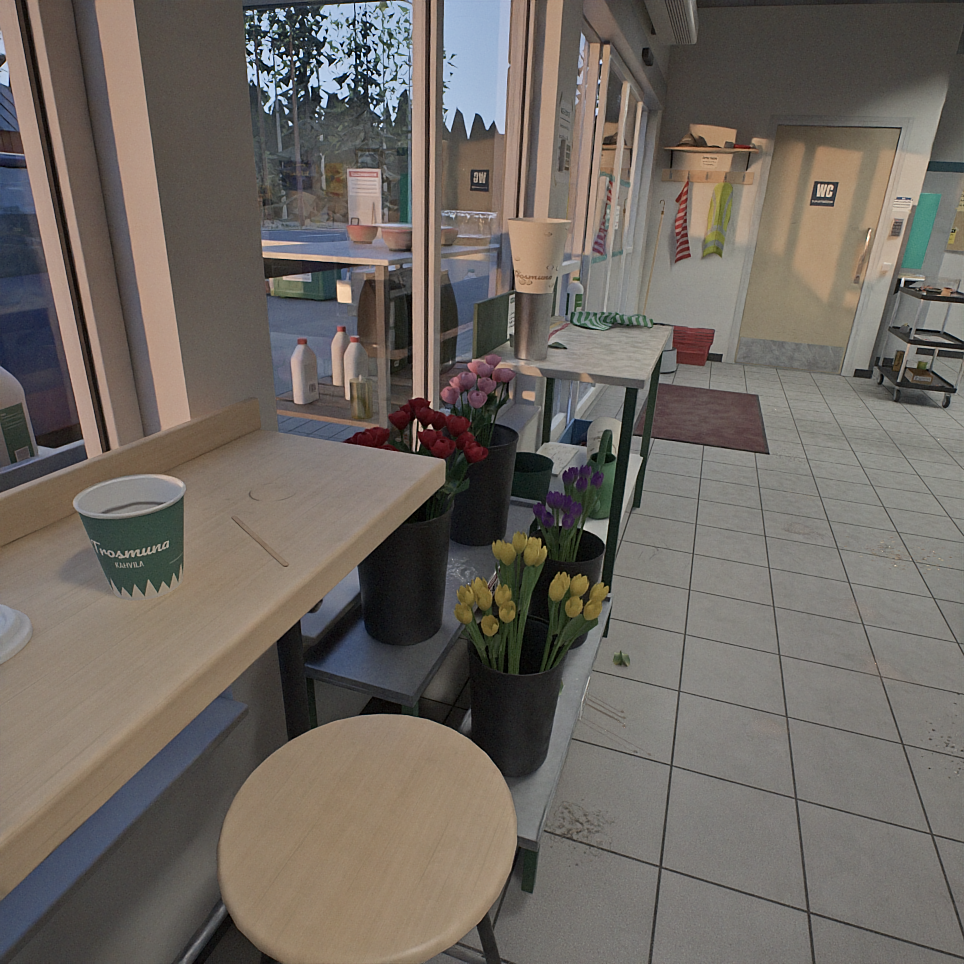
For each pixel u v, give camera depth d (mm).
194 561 637
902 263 5636
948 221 5860
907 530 2977
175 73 797
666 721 1784
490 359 1765
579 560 1901
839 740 1739
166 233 829
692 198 5889
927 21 4896
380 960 573
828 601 2386
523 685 1288
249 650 547
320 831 692
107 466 751
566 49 2457
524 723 1337
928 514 3156
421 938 592
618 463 2001
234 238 948
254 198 974
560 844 1420
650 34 4361
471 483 1705
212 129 871
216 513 736
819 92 5290
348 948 581
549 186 2557
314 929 595
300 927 596
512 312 2284
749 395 5146
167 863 1033
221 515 732
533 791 1381
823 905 1308
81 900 872
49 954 832
